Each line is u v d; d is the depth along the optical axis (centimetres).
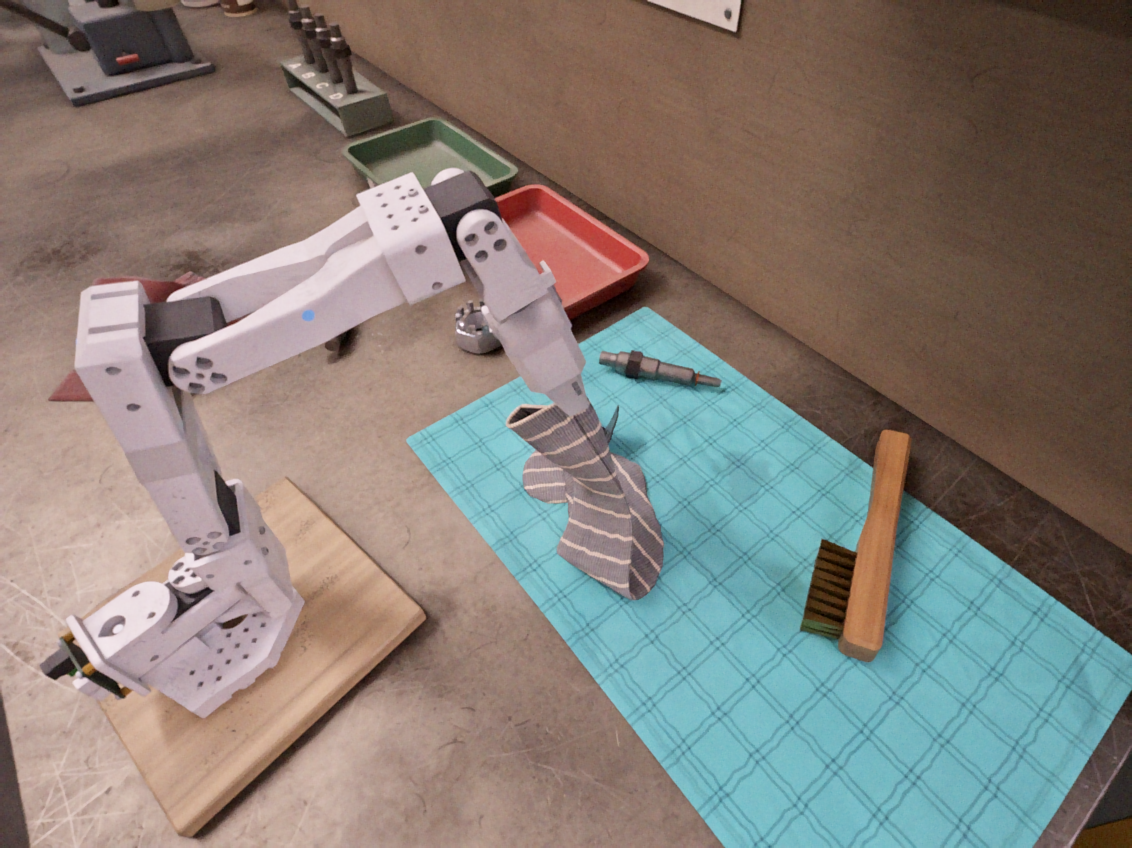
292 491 51.1
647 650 43.9
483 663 43.5
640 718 41.0
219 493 34.7
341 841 36.9
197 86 108.6
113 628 36.8
